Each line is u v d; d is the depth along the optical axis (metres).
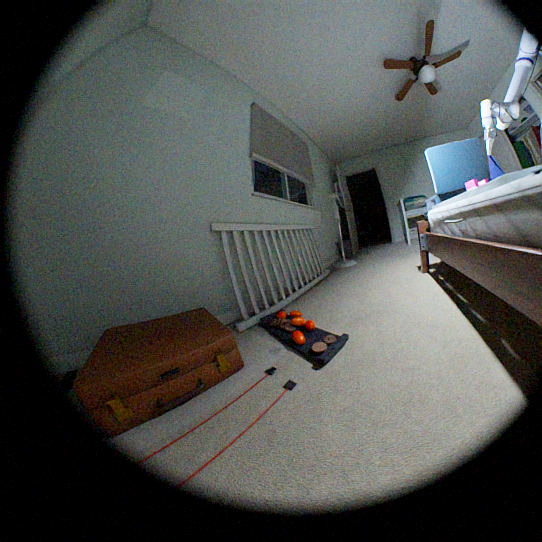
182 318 0.389
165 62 0.379
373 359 0.290
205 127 0.773
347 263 1.871
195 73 0.633
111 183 0.274
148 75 0.314
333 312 0.721
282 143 1.559
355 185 5.965
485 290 0.261
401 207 2.337
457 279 0.497
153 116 0.430
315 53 0.900
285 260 1.270
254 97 1.324
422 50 0.543
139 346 0.146
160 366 0.127
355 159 3.532
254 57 0.867
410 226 2.675
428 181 2.405
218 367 0.248
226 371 0.261
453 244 0.400
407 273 0.962
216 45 0.597
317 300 0.941
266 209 1.205
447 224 0.503
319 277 1.426
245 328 0.599
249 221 1.023
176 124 0.576
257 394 0.203
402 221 2.512
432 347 0.216
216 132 0.859
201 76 0.691
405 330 0.368
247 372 0.295
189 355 0.205
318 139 2.673
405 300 0.592
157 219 0.483
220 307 0.659
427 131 2.112
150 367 0.106
